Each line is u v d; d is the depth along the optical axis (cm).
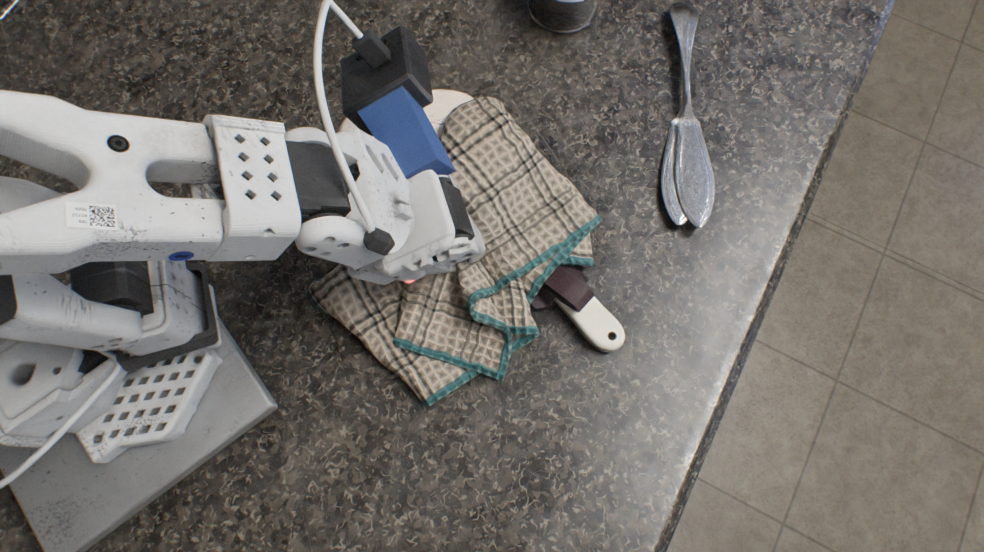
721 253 46.0
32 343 35.0
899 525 125.4
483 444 41.9
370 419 42.4
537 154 43.5
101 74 50.4
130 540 40.1
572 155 48.4
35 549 39.9
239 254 26.3
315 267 45.6
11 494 40.9
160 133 24.8
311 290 43.5
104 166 23.0
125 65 50.7
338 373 43.3
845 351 135.9
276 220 25.4
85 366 35.7
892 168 149.1
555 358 43.7
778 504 126.5
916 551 124.0
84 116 23.3
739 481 127.8
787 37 51.7
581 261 43.7
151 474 39.8
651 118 49.4
